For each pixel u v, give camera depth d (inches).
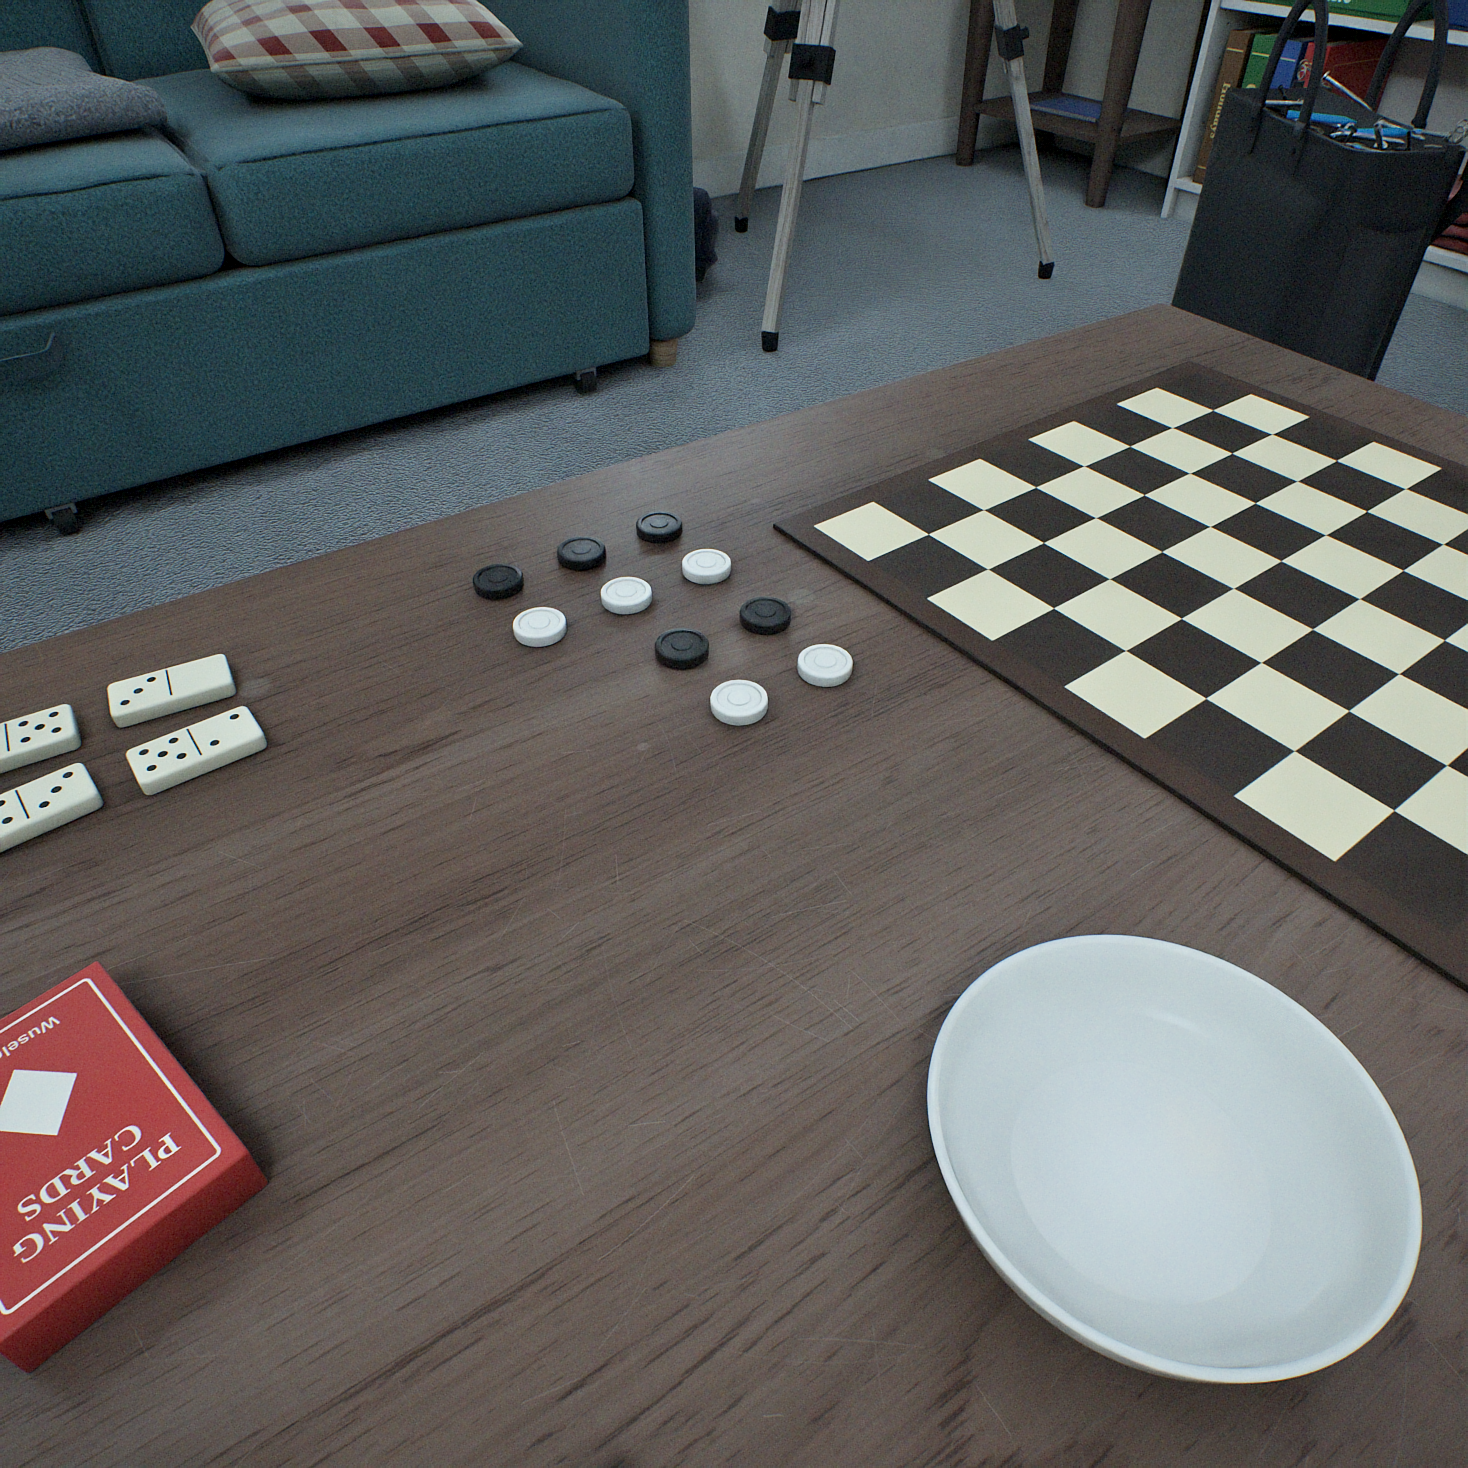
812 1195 11.41
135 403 53.38
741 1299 10.61
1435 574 20.36
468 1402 9.90
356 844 15.23
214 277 52.73
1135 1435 9.70
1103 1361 10.17
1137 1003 12.46
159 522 56.53
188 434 55.63
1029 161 79.42
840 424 25.43
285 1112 12.11
